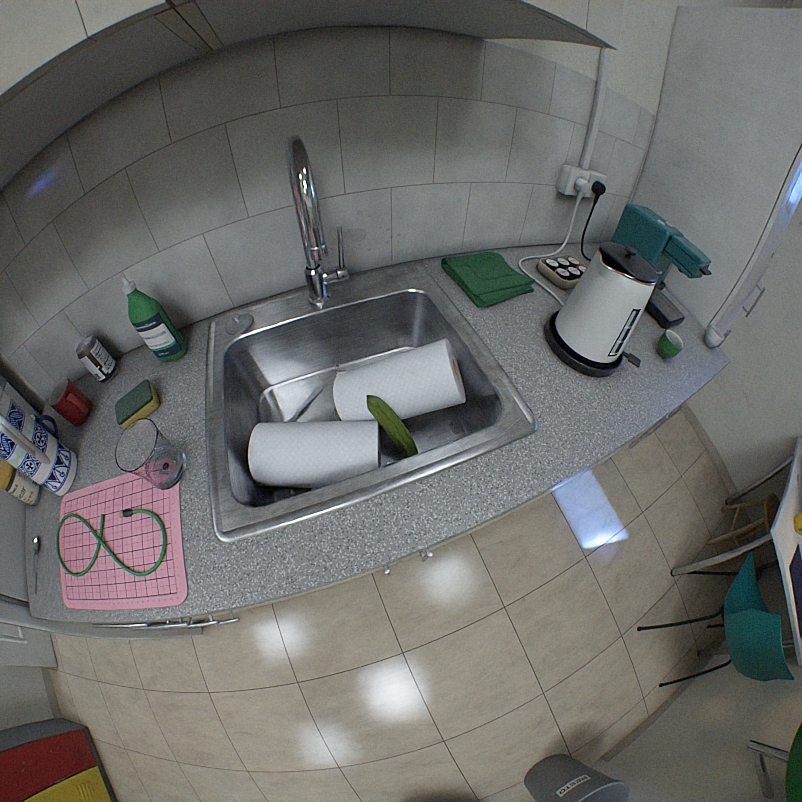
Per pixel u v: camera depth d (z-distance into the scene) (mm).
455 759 684
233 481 431
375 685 893
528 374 532
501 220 702
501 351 561
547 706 790
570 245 835
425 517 399
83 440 447
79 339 472
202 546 365
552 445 454
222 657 902
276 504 403
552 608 1035
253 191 452
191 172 366
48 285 330
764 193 230
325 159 455
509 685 870
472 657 949
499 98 416
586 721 704
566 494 1309
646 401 501
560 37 161
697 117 284
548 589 1081
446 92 393
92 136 184
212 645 926
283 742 708
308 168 290
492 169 570
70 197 243
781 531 421
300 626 1014
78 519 355
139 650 830
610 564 1111
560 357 549
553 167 591
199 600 322
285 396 712
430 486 422
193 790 381
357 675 914
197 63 194
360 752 712
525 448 452
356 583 1120
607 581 1070
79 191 249
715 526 1119
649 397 507
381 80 349
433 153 507
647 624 920
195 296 570
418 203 599
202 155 351
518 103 429
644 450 1418
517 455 446
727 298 539
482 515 399
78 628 348
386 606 1071
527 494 413
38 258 270
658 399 504
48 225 243
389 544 379
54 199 216
